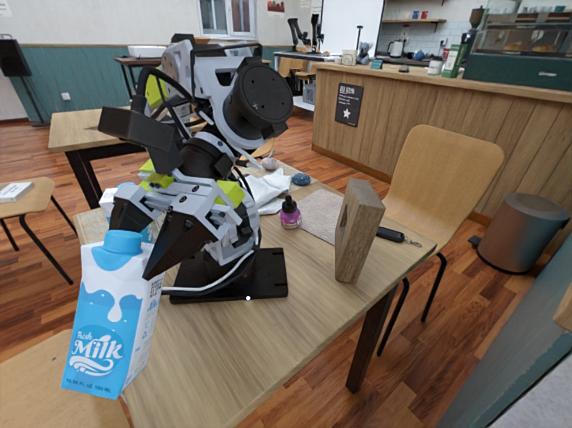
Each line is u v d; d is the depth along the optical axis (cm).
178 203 24.7
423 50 399.8
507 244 151.6
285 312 46.1
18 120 383.7
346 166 284.0
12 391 60.7
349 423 94.8
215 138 30.5
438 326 127.8
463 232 191.3
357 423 94.8
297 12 565.6
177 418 33.0
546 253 173.8
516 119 163.1
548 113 151.3
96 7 381.4
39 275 147.9
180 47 28.0
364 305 47.8
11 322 123.9
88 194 126.3
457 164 107.4
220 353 39.9
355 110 252.1
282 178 85.3
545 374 26.2
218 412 33.7
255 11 519.9
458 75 203.7
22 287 140.7
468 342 121.4
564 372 24.0
